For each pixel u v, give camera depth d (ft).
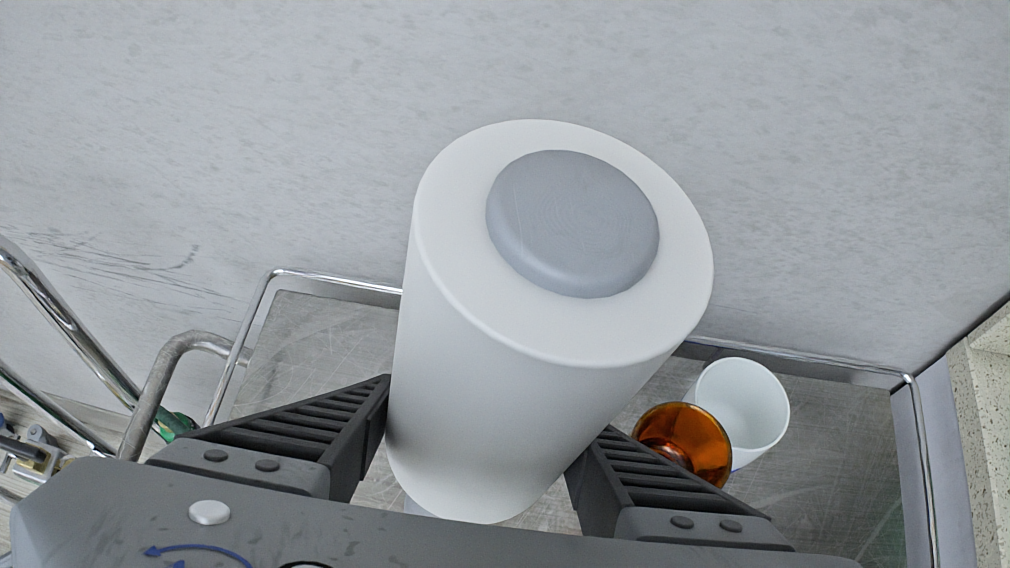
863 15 0.999
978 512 1.474
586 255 0.314
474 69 1.257
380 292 2.059
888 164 1.269
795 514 1.568
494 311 0.300
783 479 1.620
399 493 1.538
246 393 1.645
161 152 1.616
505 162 0.358
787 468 1.638
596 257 0.315
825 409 1.741
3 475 3.991
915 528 1.764
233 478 0.329
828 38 1.054
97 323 2.732
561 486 1.578
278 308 1.793
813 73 1.124
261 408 1.627
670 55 1.155
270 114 1.444
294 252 1.937
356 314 1.802
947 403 1.746
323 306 1.808
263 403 1.635
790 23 1.047
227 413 3.503
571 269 0.307
